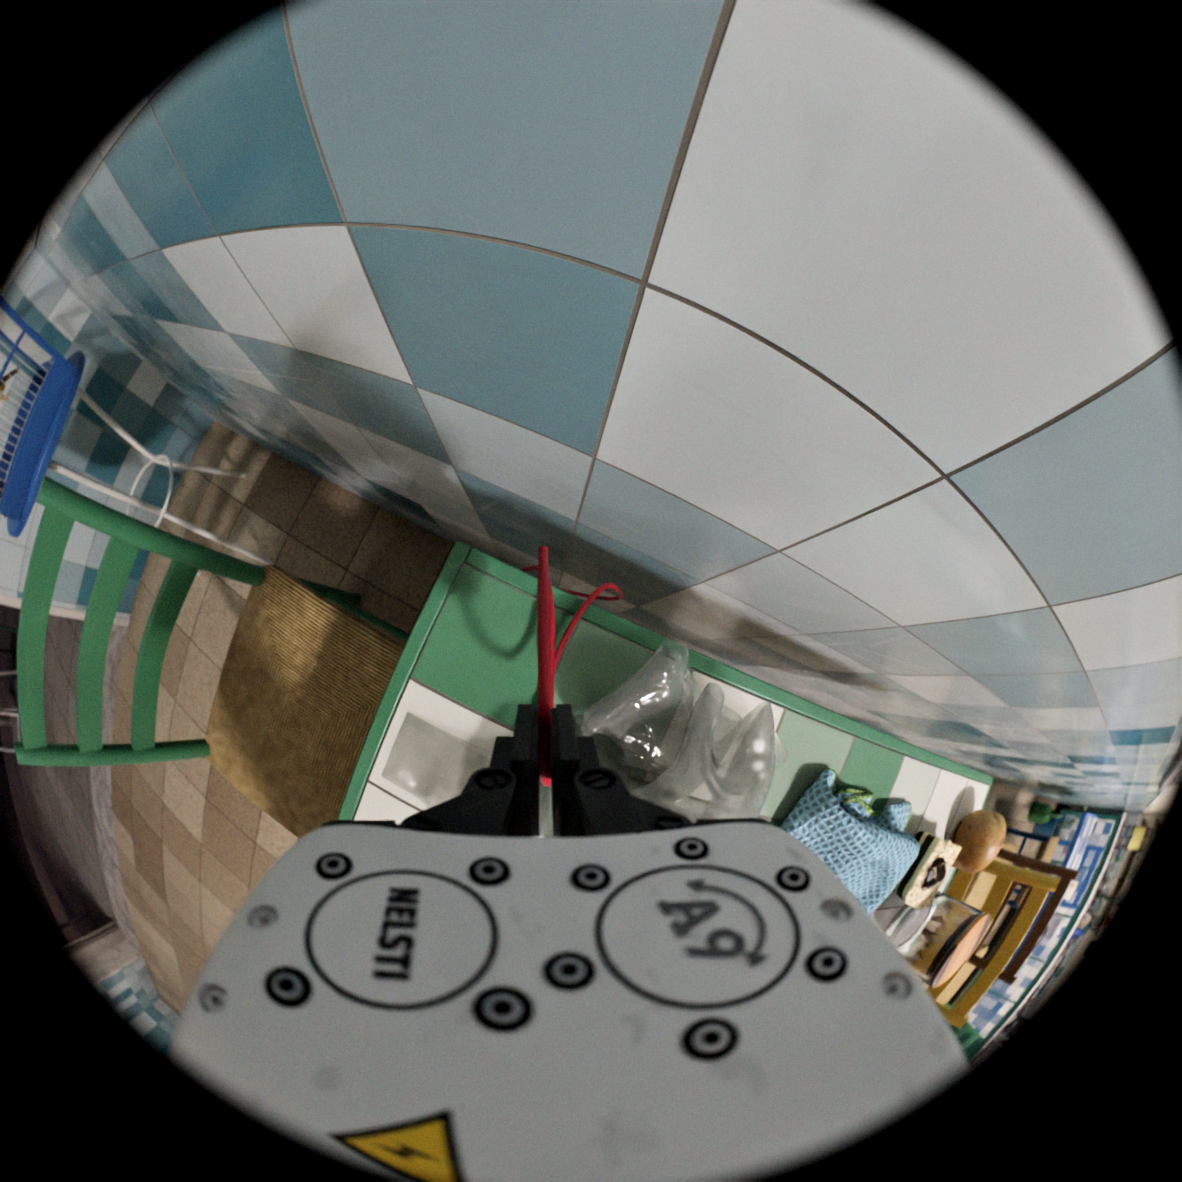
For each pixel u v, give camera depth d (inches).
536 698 9.50
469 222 4.32
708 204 3.00
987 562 5.35
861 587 9.64
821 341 4.05
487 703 9.37
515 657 9.65
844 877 8.19
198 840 28.04
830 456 5.99
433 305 6.59
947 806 9.63
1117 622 2.57
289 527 37.96
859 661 15.97
